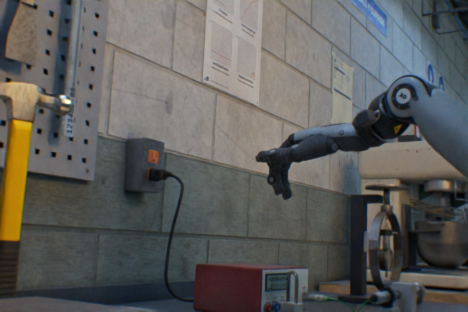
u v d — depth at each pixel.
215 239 1.559
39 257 1.065
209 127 1.556
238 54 1.694
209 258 1.526
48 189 1.090
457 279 1.902
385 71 2.913
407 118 0.875
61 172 1.095
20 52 0.989
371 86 2.717
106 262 1.208
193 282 1.442
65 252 1.117
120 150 1.260
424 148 2.080
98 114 1.184
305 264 2.019
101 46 1.201
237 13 1.700
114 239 1.231
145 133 1.333
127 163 1.266
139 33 1.332
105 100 1.228
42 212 1.075
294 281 1.149
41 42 1.070
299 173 2.013
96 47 1.189
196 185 1.493
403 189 1.542
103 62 1.204
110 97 1.244
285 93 1.951
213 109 1.582
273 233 1.832
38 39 1.064
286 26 1.985
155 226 1.347
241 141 1.693
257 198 1.757
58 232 1.106
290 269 1.138
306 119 2.084
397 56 3.108
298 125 2.026
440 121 0.830
